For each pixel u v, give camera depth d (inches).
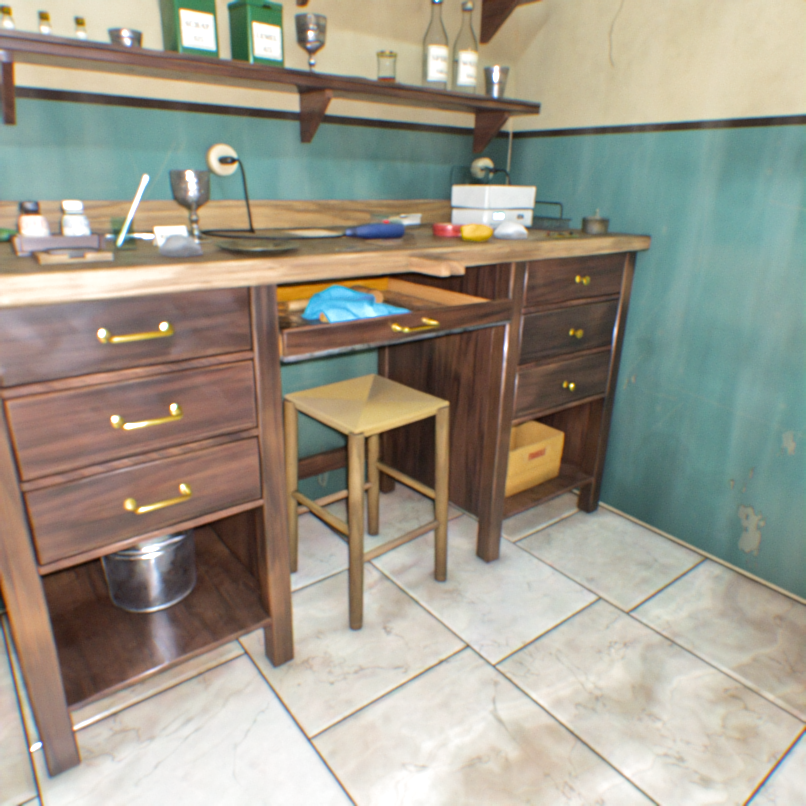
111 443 37.11
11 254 38.40
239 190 58.63
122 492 38.42
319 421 72.42
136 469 38.55
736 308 60.01
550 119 72.71
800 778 42.45
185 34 47.81
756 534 62.81
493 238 56.72
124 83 50.27
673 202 62.91
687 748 44.52
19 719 45.74
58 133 48.48
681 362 65.62
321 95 56.32
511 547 68.51
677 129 61.15
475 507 65.28
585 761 43.34
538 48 72.11
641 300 67.91
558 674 50.96
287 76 52.36
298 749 43.74
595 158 68.99
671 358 66.43
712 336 62.42
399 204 69.42
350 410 53.91
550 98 72.14
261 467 44.30
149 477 39.23
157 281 34.99
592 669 51.57
